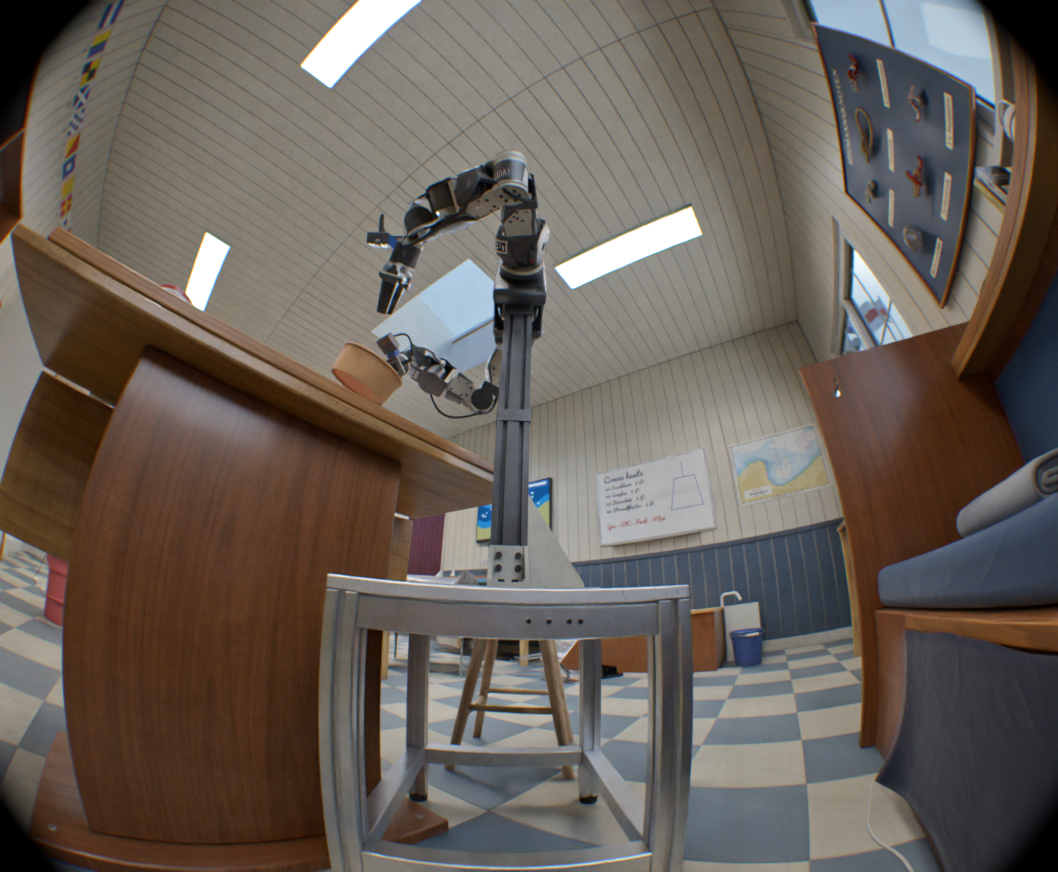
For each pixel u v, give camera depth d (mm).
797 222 1875
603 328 3421
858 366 804
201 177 1535
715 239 2384
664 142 1732
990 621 155
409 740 588
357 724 306
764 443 2923
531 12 1008
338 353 3689
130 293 251
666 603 372
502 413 674
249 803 255
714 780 575
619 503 3574
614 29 1079
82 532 211
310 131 1523
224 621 348
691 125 1587
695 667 2000
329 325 3277
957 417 573
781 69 834
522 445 663
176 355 351
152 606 270
